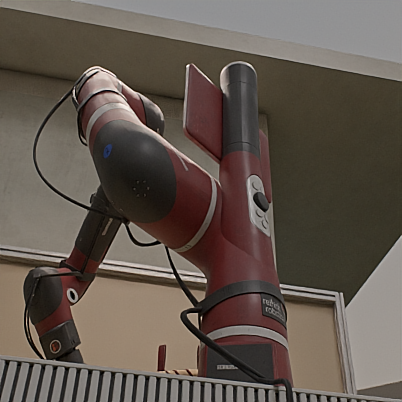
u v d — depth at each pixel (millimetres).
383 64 2662
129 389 496
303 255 3878
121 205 742
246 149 855
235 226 764
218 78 2635
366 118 2808
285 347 667
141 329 1926
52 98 2577
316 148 2999
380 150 2994
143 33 2446
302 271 4055
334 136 2920
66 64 2599
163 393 500
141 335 1913
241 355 619
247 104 919
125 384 501
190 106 862
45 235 2140
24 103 2525
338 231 3626
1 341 1797
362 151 3005
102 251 1192
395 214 3454
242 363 561
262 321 655
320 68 2566
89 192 2301
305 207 3429
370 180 3199
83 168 2369
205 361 623
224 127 904
